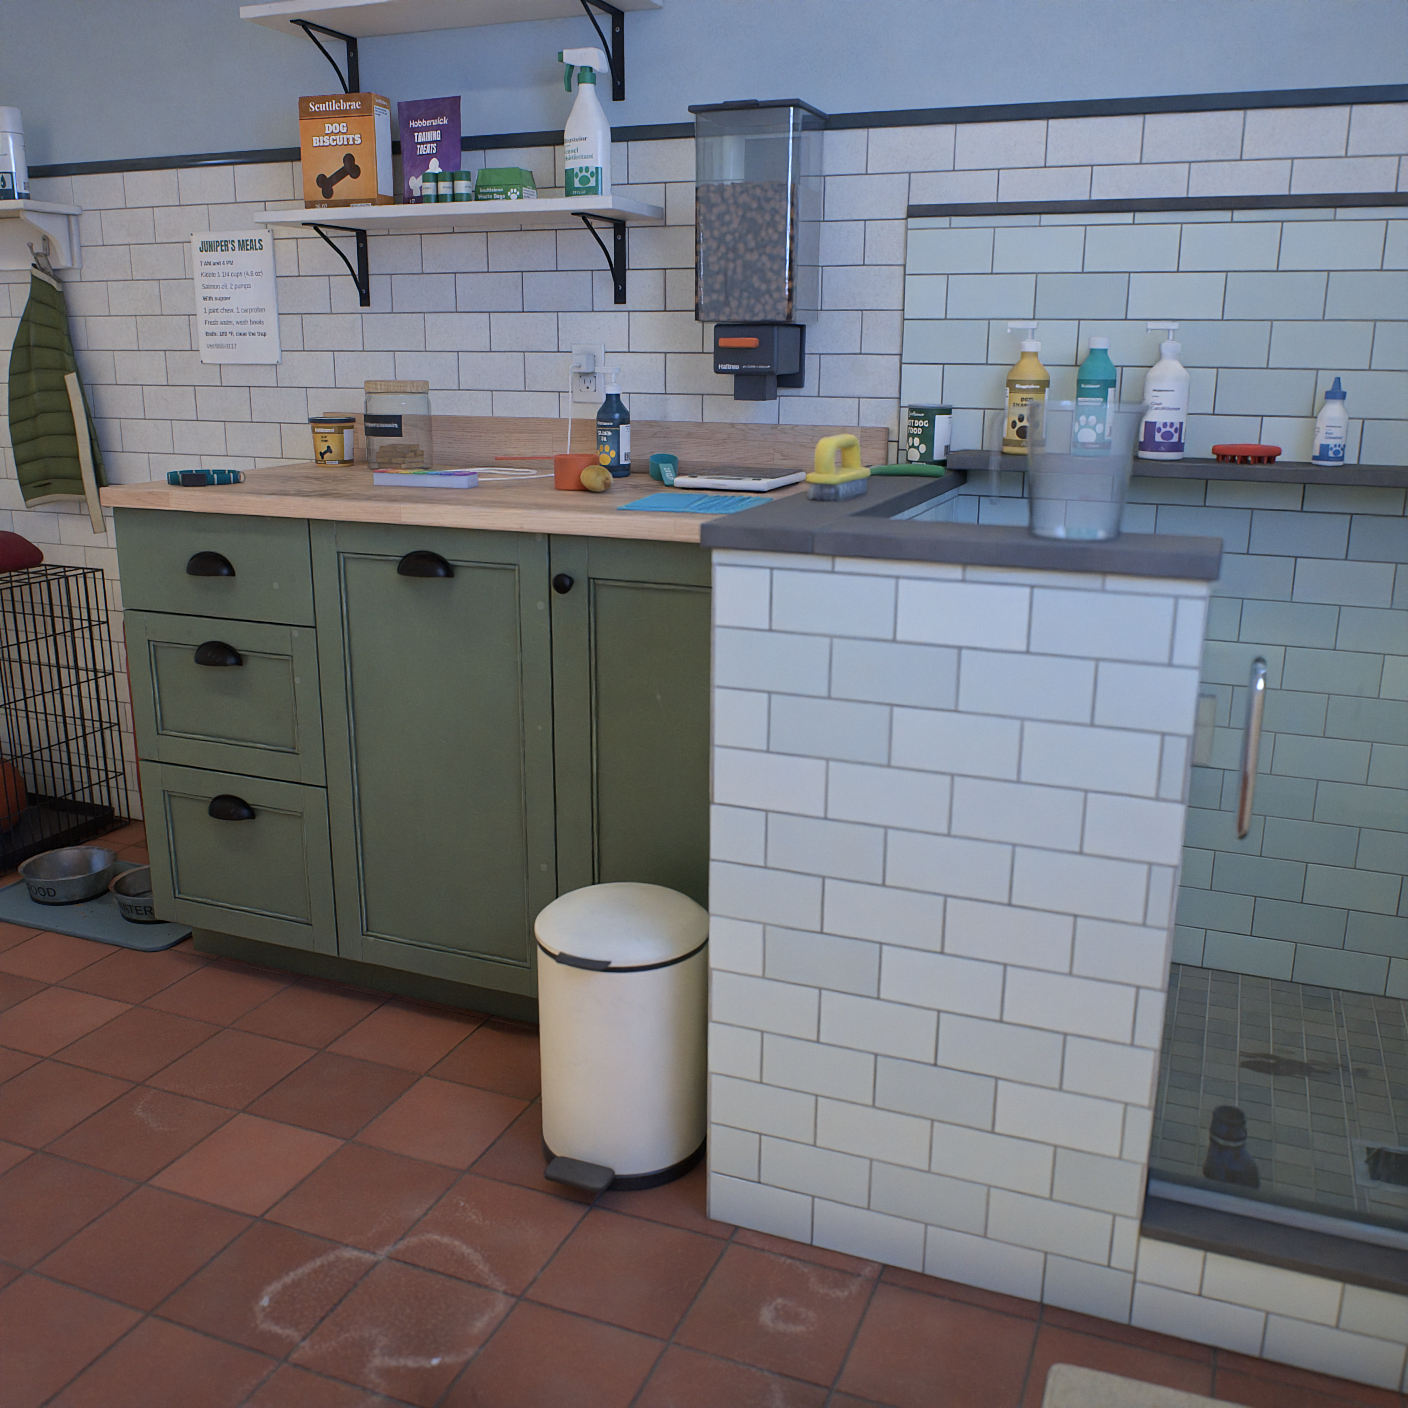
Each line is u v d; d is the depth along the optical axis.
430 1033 2.302
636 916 1.846
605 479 2.205
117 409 3.044
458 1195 1.861
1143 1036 1.522
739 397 2.347
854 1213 1.723
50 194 2.974
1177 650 1.409
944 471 2.136
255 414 2.903
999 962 1.569
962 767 1.528
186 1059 2.209
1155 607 1.408
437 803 2.202
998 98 2.195
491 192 2.436
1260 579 2.206
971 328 2.286
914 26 2.217
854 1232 1.730
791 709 1.592
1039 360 2.256
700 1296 1.664
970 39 2.189
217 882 2.432
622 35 2.401
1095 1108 1.565
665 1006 1.820
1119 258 2.172
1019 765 1.505
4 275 3.080
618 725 2.039
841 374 2.401
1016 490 2.321
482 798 2.166
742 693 1.611
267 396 2.880
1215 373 2.158
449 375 2.701
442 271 2.652
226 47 2.717
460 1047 2.257
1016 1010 1.573
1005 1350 1.575
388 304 2.715
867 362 2.378
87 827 3.169
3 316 3.110
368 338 2.752
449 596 2.099
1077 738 1.471
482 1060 2.216
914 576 1.497
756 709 1.609
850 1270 1.713
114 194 2.908
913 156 2.267
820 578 1.540
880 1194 1.702
